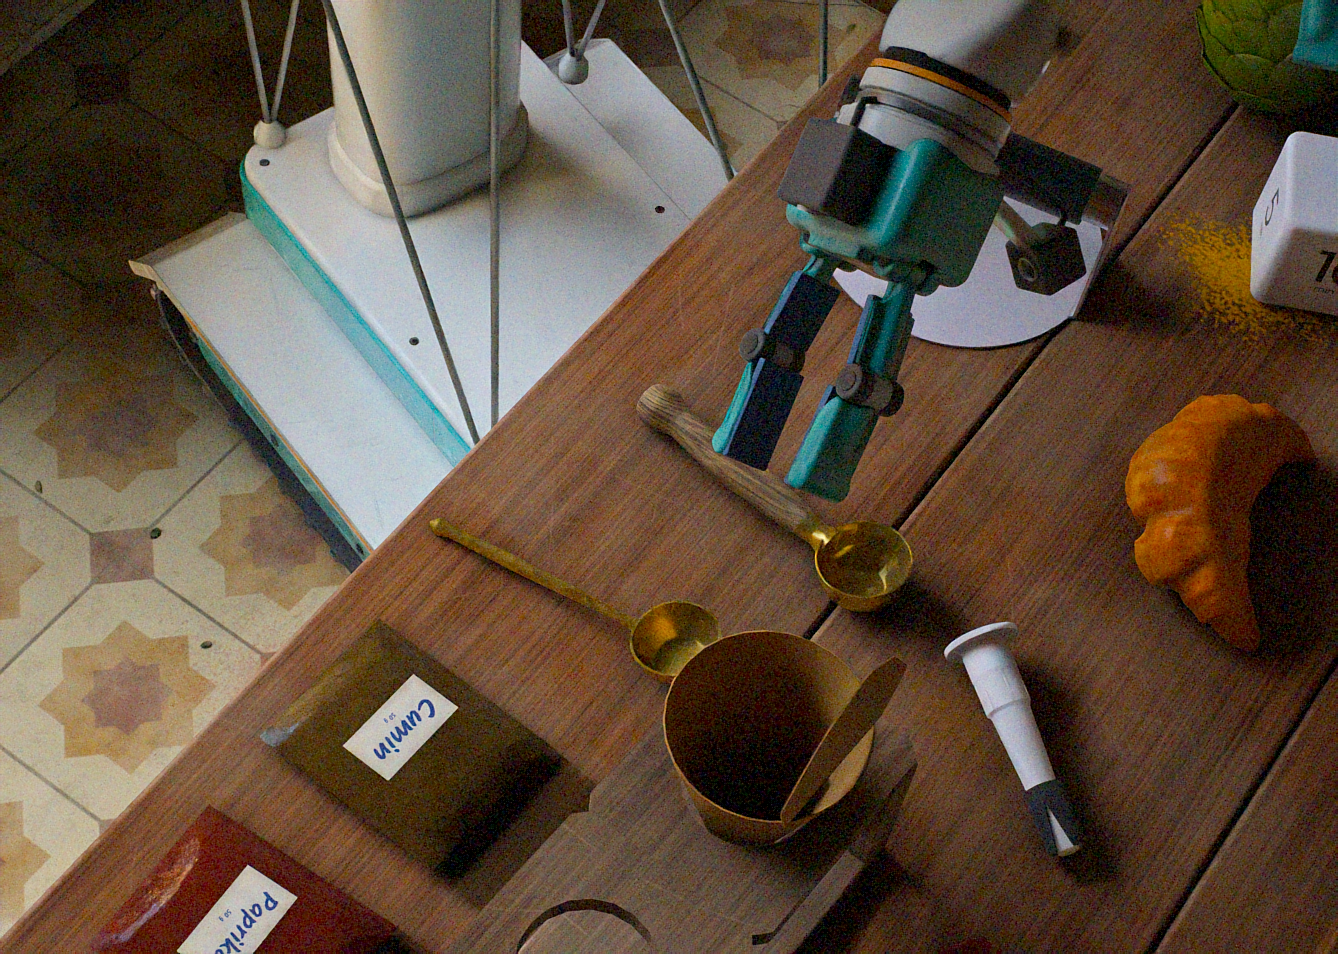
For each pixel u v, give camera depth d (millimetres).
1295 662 1046
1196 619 1054
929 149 862
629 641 1002
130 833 951
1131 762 1011
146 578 1960
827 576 1040
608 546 1047
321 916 922
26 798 1842
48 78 2250
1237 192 1197
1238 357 1138
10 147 2200
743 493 1050
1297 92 1179
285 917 919
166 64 2274
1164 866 985
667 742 817
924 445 1093
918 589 1049
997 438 1099
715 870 854
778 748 890
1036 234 944
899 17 900
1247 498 1046
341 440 1867
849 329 1126
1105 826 993
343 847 956
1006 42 868
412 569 1031
